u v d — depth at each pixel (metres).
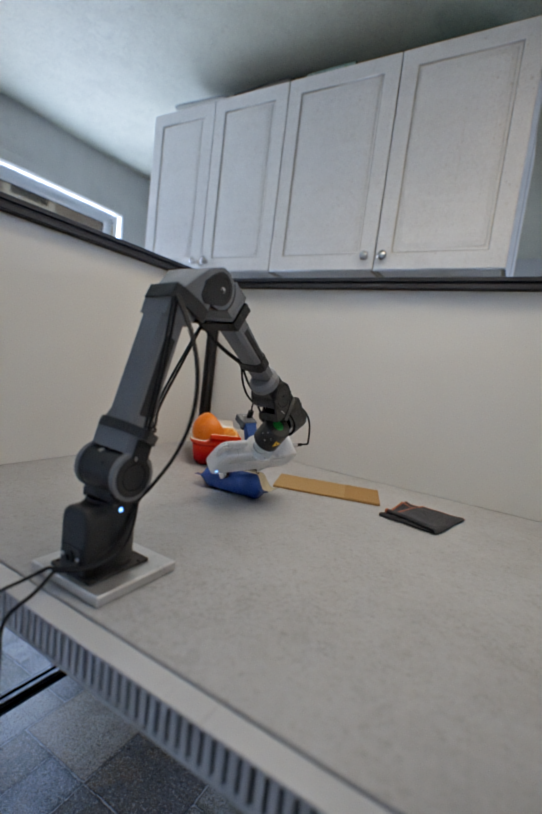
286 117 1.785
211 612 0.502
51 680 1.141
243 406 1.485
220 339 1.527
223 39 1.802
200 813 1.041
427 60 1.493
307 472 1.261
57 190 2.814
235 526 0.776
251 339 0.714
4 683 1.359
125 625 0.460
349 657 0.451
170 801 1.061
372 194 1.609
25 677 1.393
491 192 1.411
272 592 0.563
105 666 0.411
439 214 1.493
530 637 0.531
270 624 0.493
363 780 0.315
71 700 1.325
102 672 0.418
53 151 2.701
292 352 1.377
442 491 1.154
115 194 3.139
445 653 0.478
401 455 1.207
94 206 3.046
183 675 0.399
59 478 0.928
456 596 0.613
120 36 1.856
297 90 1.748
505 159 1.385
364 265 1.635
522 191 1.506
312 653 0.451
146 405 0.549
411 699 0.402
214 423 1.166
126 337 1.221
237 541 0.712
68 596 0.500
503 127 1.387
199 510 0.836
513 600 0.622
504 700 0.415
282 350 1.396
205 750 0.347
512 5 1.484
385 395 1.225
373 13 1.585
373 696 0.400
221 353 1.527
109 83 2.195
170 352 0.567
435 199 1.497
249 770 0.325
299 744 0.339
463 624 0.542
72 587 0.503
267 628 0.484
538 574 0.725
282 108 1.786
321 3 1.569
